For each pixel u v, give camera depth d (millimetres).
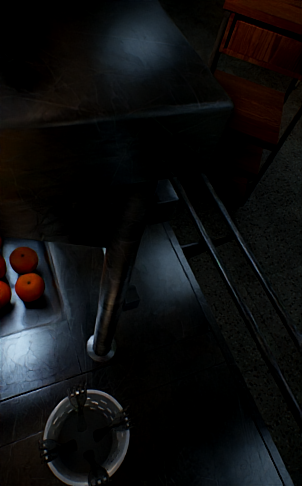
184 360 623
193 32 3213
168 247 754
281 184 2251
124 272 340
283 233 2014
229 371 626
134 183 214
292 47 1339
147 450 535
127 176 205
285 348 1614
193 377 609
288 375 1544
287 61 1383
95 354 594
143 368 602
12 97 158
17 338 593
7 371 561
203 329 663
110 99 170
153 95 178
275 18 1285
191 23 3308
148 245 748
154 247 748
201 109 182
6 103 155
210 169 2113
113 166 193
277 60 1391
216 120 192
